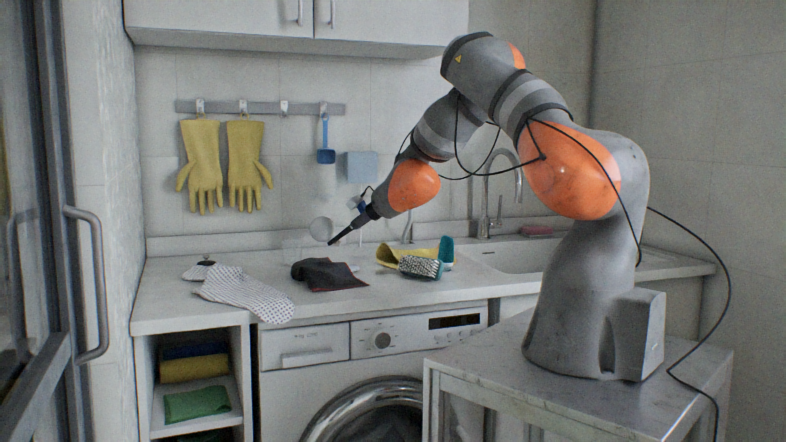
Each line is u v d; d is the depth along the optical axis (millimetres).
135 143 1547
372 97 1907
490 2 2004
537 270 2066
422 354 1480
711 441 1200
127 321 1149
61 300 858
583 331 1051
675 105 1833
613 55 2084
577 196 1003
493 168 2106
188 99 1711
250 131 1748
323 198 1900
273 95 1795
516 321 1343
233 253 1786
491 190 2117
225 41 1561
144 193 1708
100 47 945
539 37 2092
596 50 2168
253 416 1524
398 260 1636
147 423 1261
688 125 1789
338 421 1374
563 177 1003
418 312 1458
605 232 1085
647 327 1017
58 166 840
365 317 1407
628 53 2014
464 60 1259
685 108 1797
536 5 2068
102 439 977
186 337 1806
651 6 1907
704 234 1752
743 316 1640
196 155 1699
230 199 1751
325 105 1844
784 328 1528
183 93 1704
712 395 1080
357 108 1895
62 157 874
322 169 1884
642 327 1022
